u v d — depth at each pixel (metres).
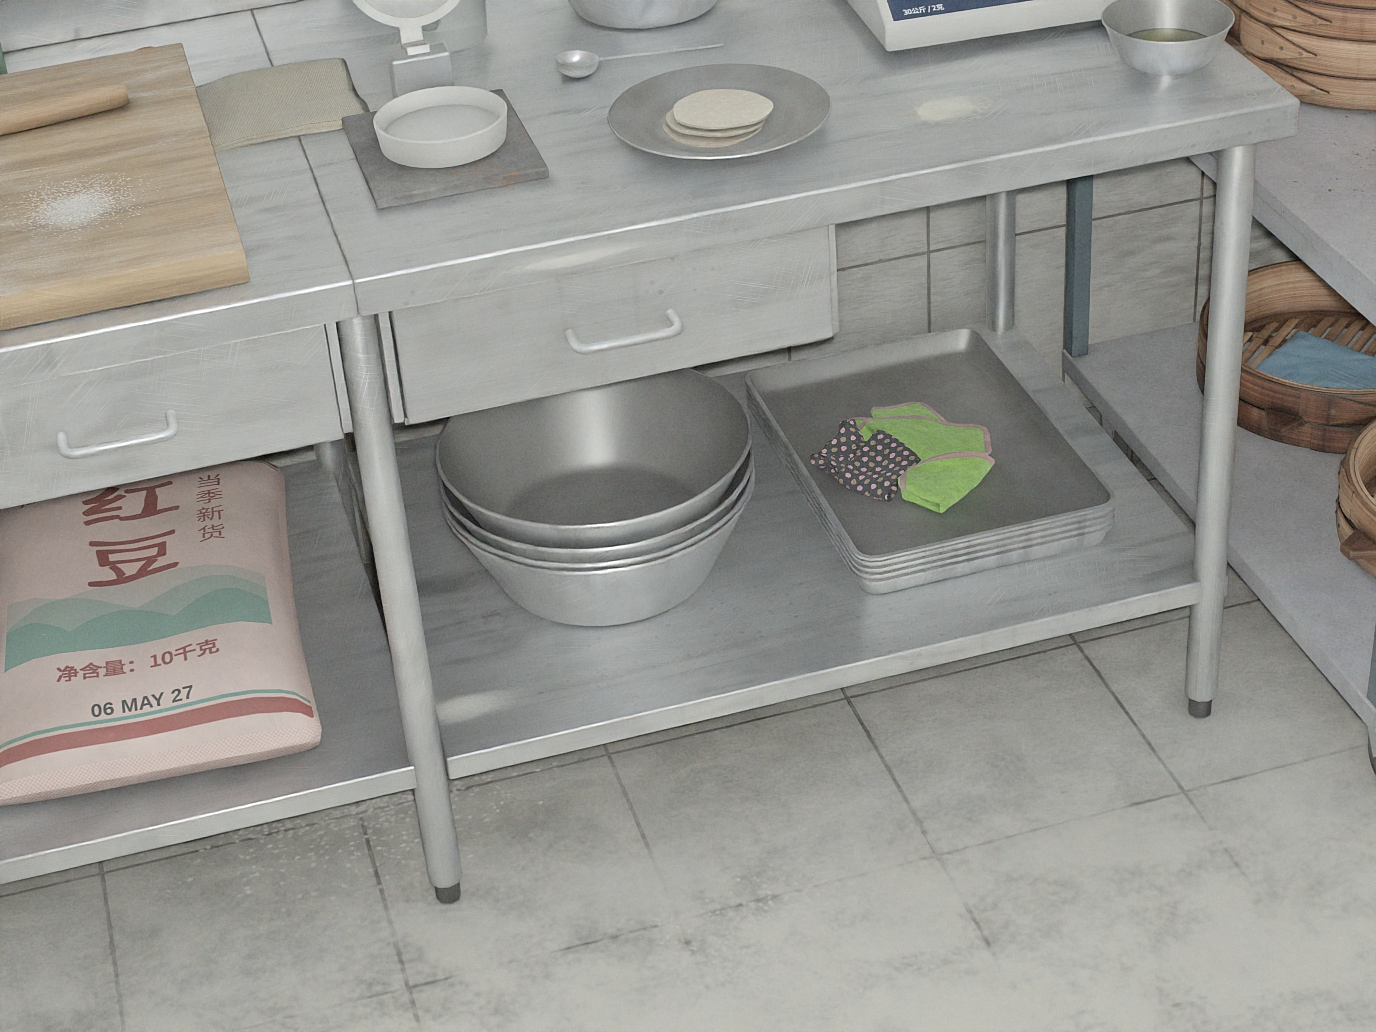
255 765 2.563
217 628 2.583
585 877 2.679
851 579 2.773
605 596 2.659
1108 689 2.894
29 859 2.467
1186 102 2.378
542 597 2.682
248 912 2.666
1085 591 2.724
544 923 2.622
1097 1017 2.450
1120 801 2.725
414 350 2.249
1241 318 2.533
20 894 2.714
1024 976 2.505
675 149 2.336
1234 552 2.848
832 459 2.889
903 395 3.035
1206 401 2.599
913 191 2.297
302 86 2.533
